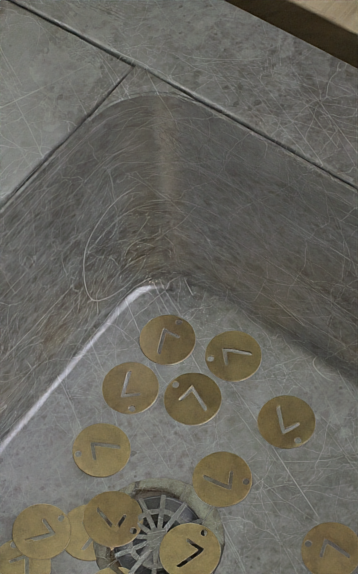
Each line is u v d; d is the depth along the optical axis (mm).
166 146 700
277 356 778
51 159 644
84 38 690
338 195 636
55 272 708
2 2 706
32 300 701
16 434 757
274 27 686
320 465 739
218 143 673
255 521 722
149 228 764
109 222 734
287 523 720
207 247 766
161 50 680
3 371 713
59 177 658
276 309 767
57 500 733
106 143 681
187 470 741
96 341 789
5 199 633
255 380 770
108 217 730
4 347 700
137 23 691
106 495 731
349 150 638
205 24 689
